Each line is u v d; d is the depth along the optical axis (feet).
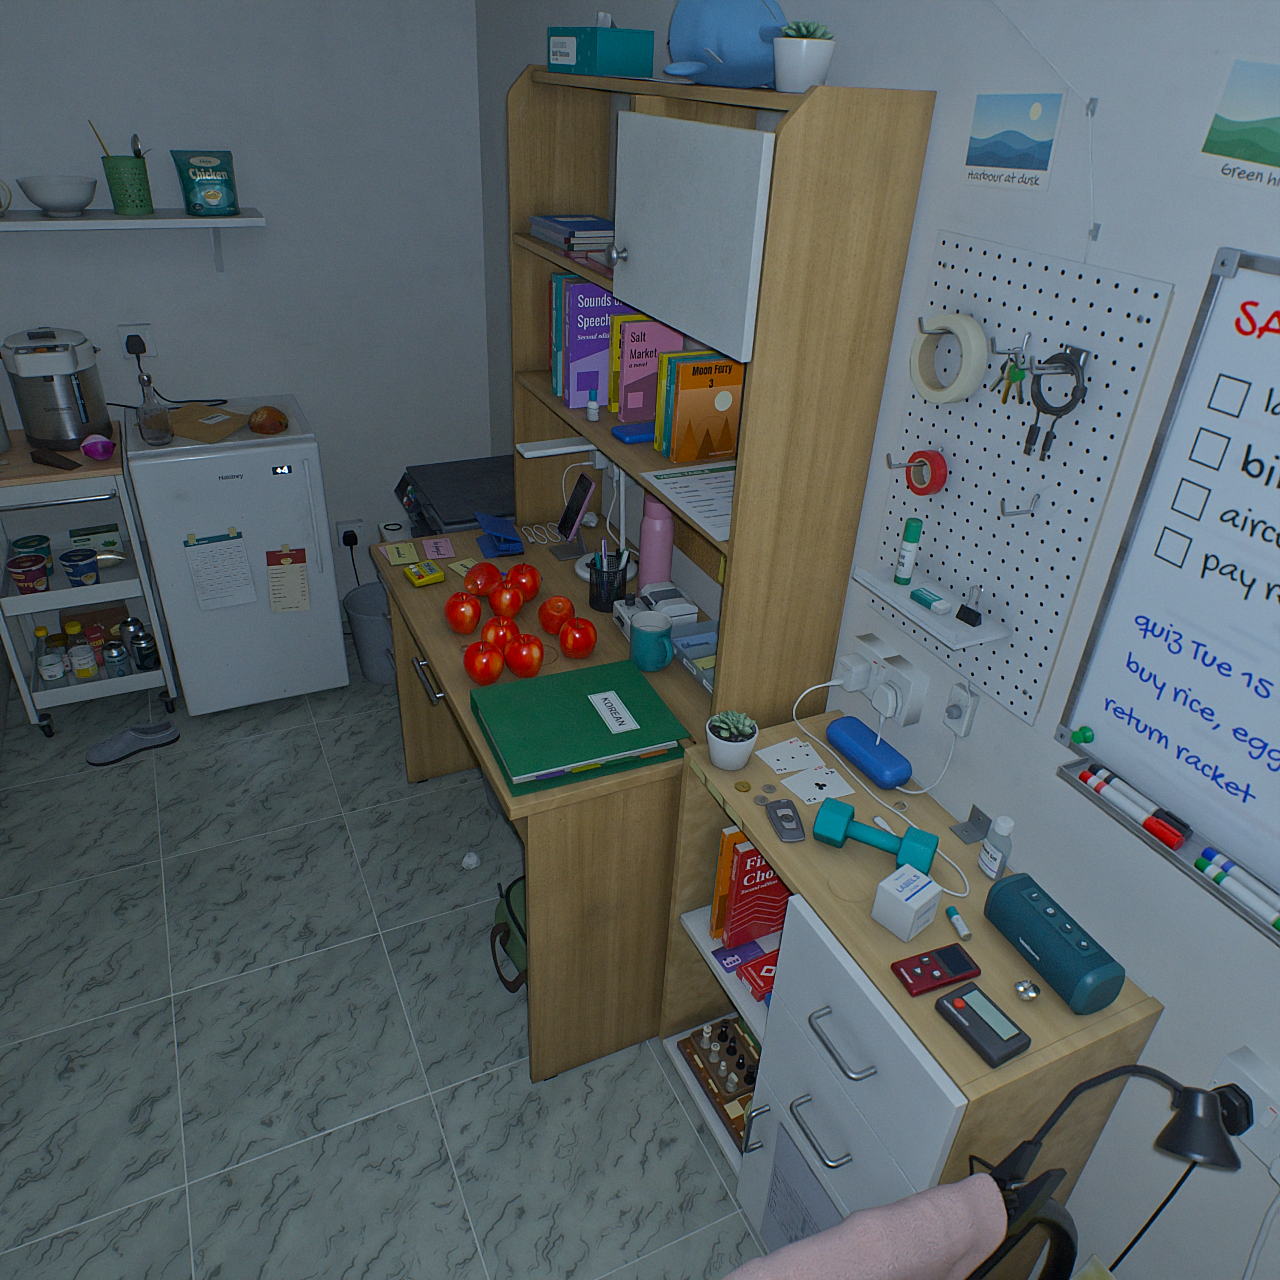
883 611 4.961
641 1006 6.387
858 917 4.200
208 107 8.347
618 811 5.372
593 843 5.413
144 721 9.466
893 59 4.277
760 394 4.403
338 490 10.506
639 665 6.150
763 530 4.808
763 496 4.702
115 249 8.561
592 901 5.653
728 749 4.924
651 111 4.930
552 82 6.092
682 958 6.005
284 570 8.999
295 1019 6.657
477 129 9.344
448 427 10.693
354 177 9.092
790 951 4.379
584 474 7.385
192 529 8.461
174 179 8.495
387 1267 5.331
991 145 3.876
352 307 9.649
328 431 10.148
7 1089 6.123
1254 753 3.323
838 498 4.918
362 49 8.622
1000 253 3.854
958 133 4.024
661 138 4.556
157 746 9.109
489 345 10.353
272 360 9.570
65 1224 5.447
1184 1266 4.066
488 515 7.655
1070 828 4.183
